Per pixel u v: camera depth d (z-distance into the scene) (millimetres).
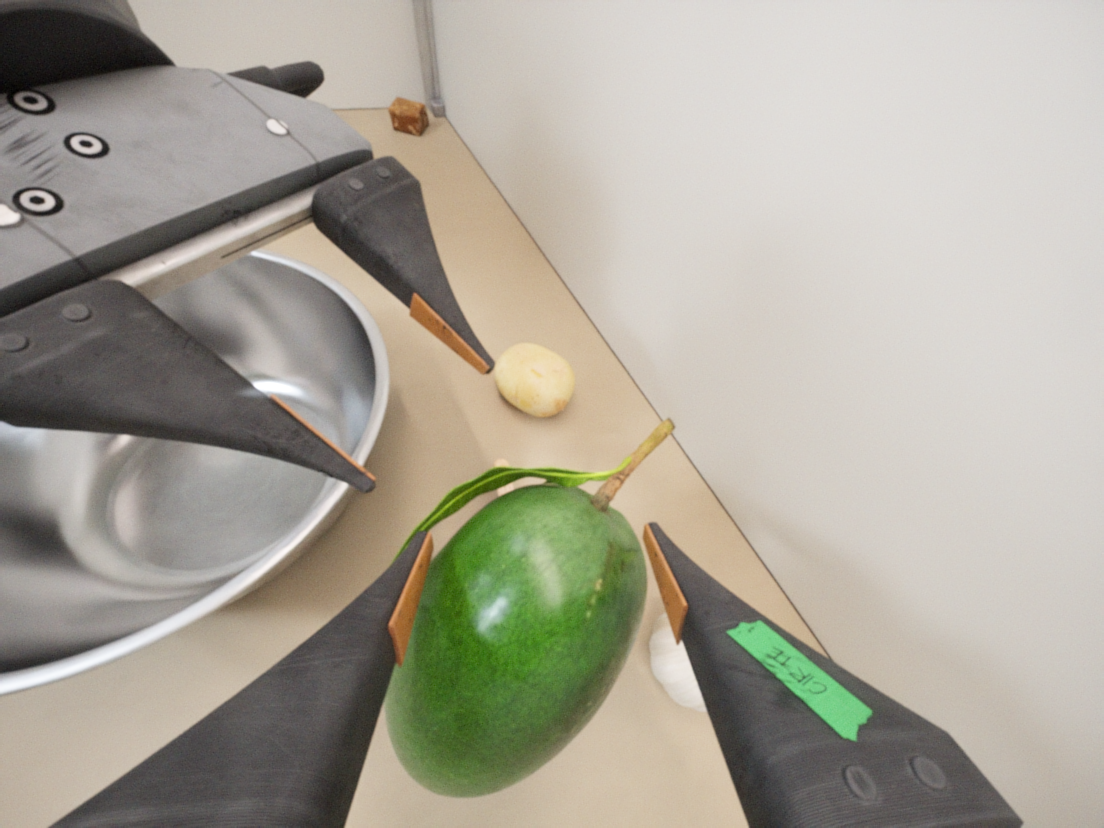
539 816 221
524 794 225
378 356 242
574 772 234
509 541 114
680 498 341
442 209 499
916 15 144
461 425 343
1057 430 149
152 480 278
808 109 185
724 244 252
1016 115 132
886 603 237
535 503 124
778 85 193
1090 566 153
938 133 150
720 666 83
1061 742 181
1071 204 128
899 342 185
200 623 241
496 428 347
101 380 91
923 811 58
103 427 95
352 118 579
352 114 585
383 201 139
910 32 147
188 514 271
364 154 146
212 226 117
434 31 550
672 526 326
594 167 341
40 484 247
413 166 539
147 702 218
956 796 60
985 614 191
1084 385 139
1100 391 136
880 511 221
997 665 194
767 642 85
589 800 228
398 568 107
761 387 265
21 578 216
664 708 258
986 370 161
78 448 266
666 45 240
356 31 529
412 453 322
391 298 406
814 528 265
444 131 603
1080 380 139
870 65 160
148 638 154
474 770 109
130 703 217
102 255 99
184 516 269
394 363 365
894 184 167
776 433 267
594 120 321
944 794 60
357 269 420
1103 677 160
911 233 168
